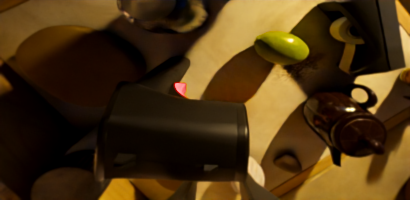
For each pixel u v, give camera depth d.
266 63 0.221
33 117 0.178
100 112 0.202
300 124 0.227
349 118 0.164
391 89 0.239
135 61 0.188
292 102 0.225
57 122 0.192
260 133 0.222
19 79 0.192
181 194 0.064
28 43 0.171
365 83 0.235
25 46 0.170
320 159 0.230
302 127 0.227
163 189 0.211
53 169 0.133
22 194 0.137
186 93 0.212
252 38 0.219
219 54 0.215
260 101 0.221
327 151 0.231
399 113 0.243
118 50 0.181
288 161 0.211
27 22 0.193
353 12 0.175
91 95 0.176
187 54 0.211
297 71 0.225
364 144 0.160
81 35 0.176
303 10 0.225
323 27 0.228
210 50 0.214
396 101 0.240
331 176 0.232
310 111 0.196
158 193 0.210
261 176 0.191
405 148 0.243
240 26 0.217
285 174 0.226
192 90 0.212
